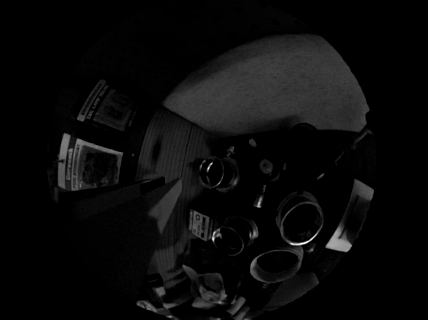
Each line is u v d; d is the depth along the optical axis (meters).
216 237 0.195
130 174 0.163
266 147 0.265
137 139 0.175
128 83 0.103
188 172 0.289
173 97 0.189
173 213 0.241
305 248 0.094
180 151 0.267
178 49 0.063
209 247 0.288
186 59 0.080
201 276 0.144
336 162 0.111
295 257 0.103
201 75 0.128
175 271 0.196
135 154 0.173
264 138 0.275
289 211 0.113
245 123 0.261
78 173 0.054
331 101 0.066
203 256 0.216
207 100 0.194
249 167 0.288
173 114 0.245
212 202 0.342
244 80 0.125
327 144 0.137
